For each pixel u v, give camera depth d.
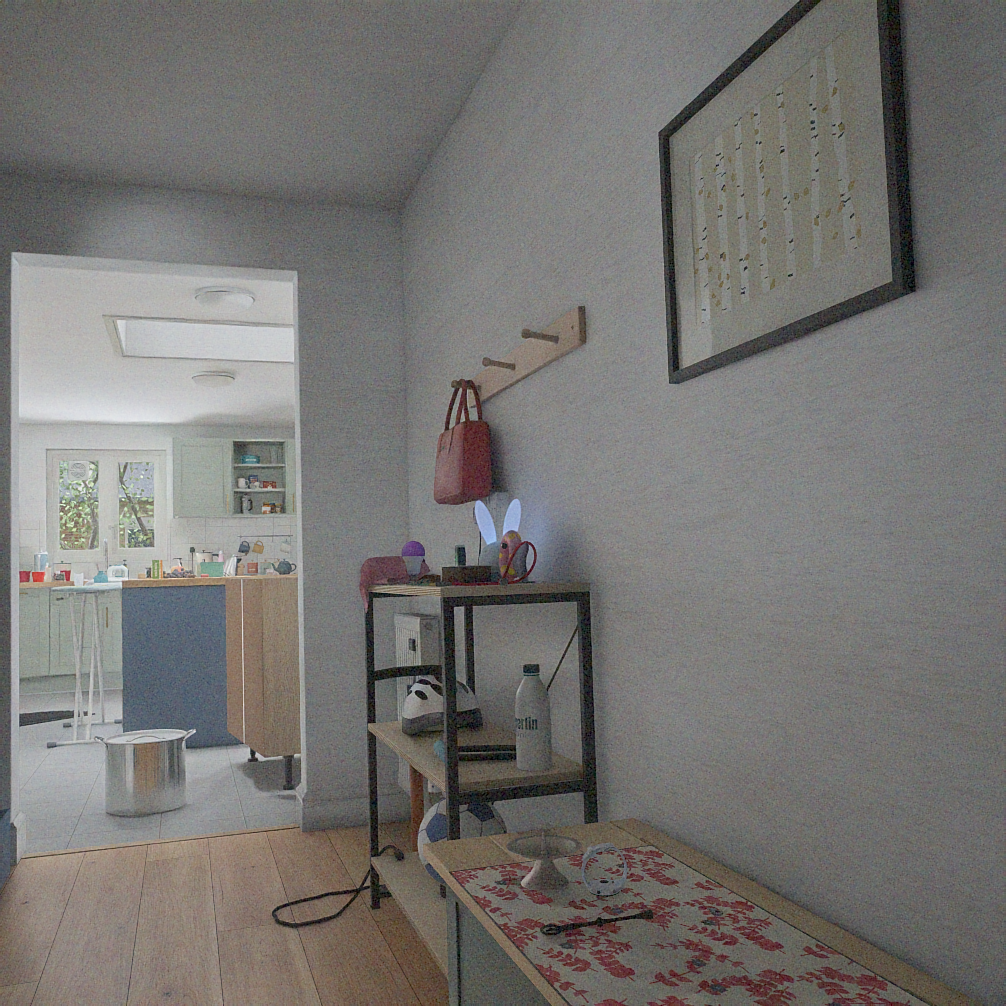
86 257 3.314
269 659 4.039
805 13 1.282
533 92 2.295
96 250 3.323
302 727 3.510
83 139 3.012
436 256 3.179
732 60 1.470
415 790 2.746
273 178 3.353
